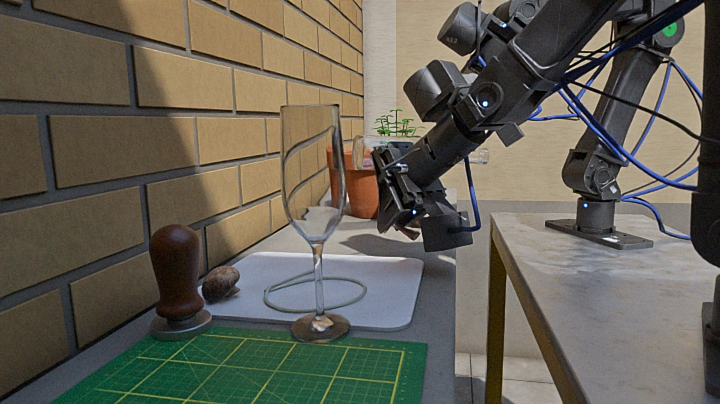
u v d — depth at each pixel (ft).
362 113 5.473
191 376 1.222
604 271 2.121
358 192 3.160
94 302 1.449
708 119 1.293
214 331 1.486
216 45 2.147
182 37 1.888
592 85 4.981
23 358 1.210
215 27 2.135
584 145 2.681
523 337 5.605
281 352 1.341
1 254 1.150
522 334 5.601
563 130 5.117
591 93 4.996
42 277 1.266
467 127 1.822
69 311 1.366
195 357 1.322
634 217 3.258
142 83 1.645
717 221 1.264
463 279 5.637
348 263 2.158
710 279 1.992
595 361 1.337
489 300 3.538
